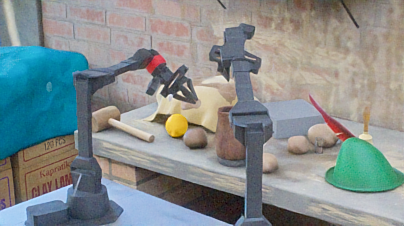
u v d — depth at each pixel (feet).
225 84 10.373
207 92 10.108
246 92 7.225
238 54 7.414
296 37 10.600
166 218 8.659
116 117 10.027
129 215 8.723
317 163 9.004
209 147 9.456
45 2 13.140
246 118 7.032
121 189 9.371
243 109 7.095
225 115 8.717
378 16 9.876
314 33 10.442
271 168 8.684
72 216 8.568
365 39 10.049
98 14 12.532
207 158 9.129
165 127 10.107
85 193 8.573
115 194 9.238
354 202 8.037
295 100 10.381
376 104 10.206
